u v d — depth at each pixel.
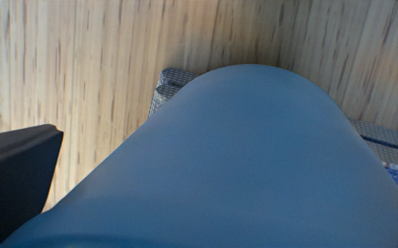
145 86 0.195
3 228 0.074
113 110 0.200
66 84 0.198
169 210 0.062
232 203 0.068
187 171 0.075
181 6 0.182
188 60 0.190
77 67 0.194
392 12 0.176
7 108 0.204
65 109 0.202
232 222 0.061
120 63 0.192
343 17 0.178
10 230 0.077
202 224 0.060
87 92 0.198
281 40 0.184
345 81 0.188
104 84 0.196
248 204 0.068
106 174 0.077
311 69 0.187
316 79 0.188
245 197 0.070
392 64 0.184
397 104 0.190
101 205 0.063
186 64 0.190
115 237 0.056
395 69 0.184
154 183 0.071
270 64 0.188
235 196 0.070
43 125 0.085
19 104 0.203
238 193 0.071
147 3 0.182
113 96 0.198
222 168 0.078
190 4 0.181
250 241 0.058
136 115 0.201
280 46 0.184
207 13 0.182
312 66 0.186
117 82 0.196
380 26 0.179
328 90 0.190
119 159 0.083
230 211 0.064
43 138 0.080
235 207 0.067
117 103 0.199
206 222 0.061
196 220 0.061
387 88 0.188
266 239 0.059
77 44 0.191
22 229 0.063
